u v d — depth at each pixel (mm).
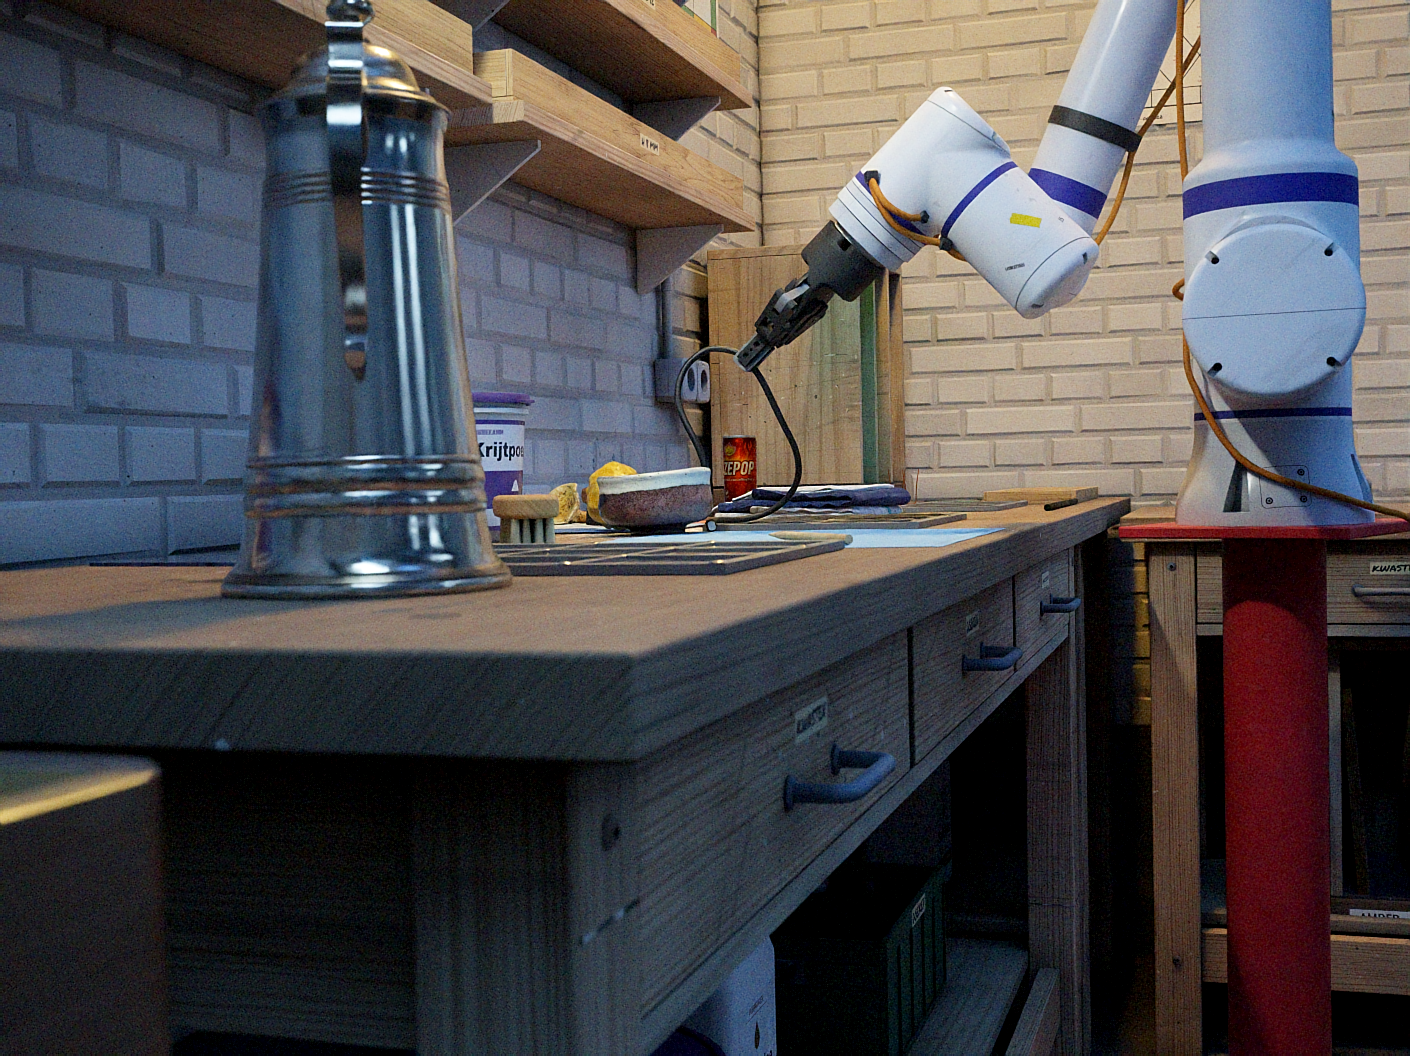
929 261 3270
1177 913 2610
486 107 1847
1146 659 3176
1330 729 2624
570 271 2403
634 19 2175
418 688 595
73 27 1382
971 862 3040
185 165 1531
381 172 884
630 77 2476
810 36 3324
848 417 2869
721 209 2531
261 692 615
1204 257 1508
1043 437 3217
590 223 2482
